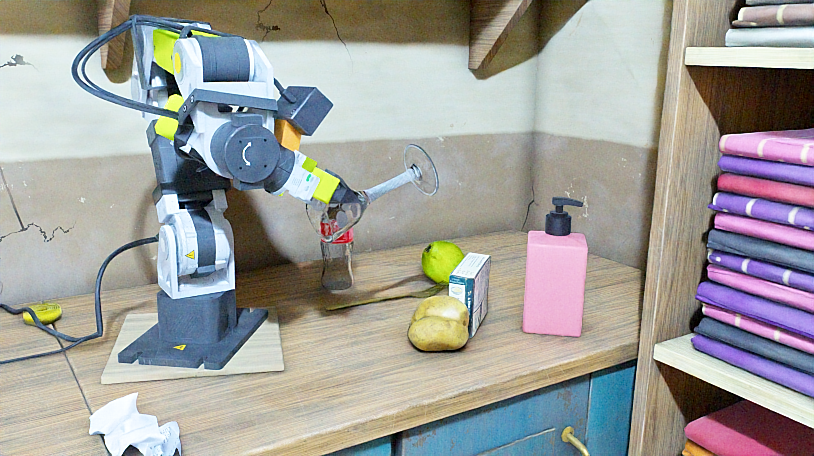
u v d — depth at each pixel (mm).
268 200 1247
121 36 998
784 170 765
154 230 1153
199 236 855
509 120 1498
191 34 745
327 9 1232
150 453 656
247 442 703
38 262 1071
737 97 894
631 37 1298
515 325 1015
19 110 1017
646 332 911
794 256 764
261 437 713
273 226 1263
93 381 824
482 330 995
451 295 954
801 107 974
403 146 1372
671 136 847
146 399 785
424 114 1382
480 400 836
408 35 1327
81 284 1111
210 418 747
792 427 905
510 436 895
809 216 747
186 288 885
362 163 1332
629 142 1328
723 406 1027
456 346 903
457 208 1473
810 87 976
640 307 1096
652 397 931
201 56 721
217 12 1135
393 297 1107
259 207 1241
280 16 1190
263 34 1181
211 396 794
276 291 1139
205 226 862
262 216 1248
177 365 842
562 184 1485
